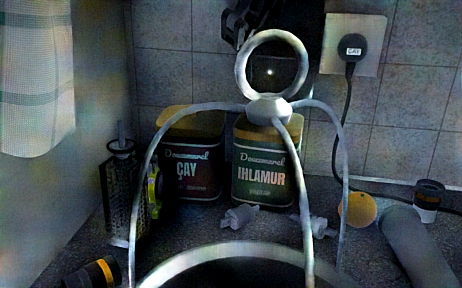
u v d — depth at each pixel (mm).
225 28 461
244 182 618
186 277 495
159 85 724
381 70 651
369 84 662
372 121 686
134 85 743
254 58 676
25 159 475
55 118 348
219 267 512
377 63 607
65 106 371
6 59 295
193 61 695
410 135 685
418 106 664
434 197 597
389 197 673
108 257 475
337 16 599
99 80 628
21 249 486
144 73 719
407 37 626
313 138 715
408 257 495
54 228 549
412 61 638
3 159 440
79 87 574
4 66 296
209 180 618
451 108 657
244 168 609
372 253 553
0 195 442
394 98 665
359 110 682
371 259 542
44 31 307
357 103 678
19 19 289
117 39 676
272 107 304
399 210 554
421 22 614
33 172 492
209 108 333
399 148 697
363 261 538
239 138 594
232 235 576
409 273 488
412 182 717
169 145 599
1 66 296
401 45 631
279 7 538
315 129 708
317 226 560
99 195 667
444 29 613
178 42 687
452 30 612
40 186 508
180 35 681
